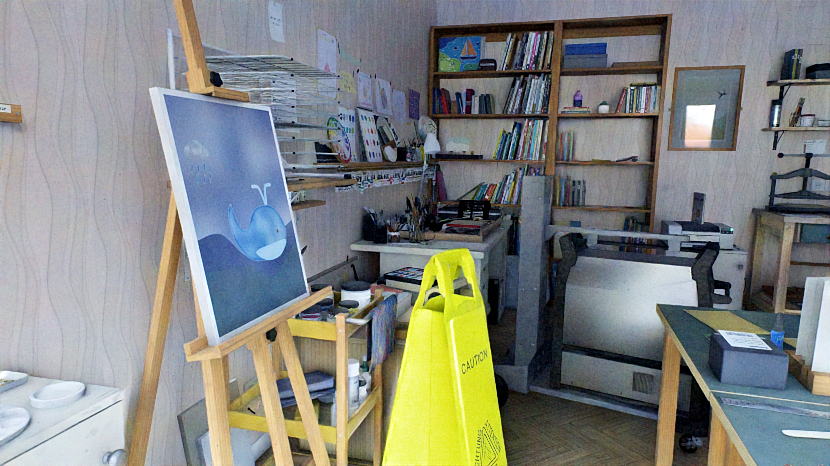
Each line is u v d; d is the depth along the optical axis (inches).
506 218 179.50
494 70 175.96
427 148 149.43
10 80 46.90
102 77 55.71
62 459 35.32
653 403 94.73
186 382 70.72
